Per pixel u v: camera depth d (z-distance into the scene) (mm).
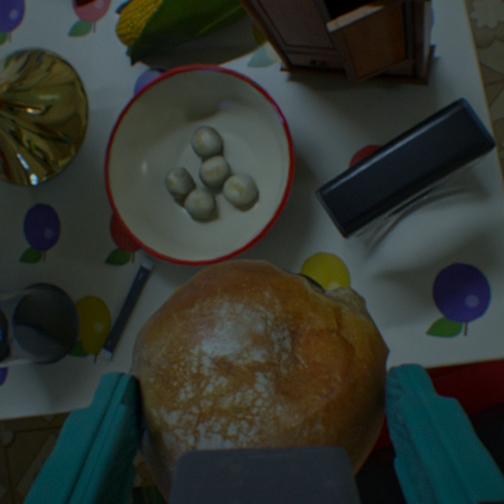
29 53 597
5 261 614
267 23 419
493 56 1179
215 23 507
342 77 499
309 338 195
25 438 1503
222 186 534
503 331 471
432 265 488
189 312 192
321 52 461
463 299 480
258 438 178
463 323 480
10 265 612
